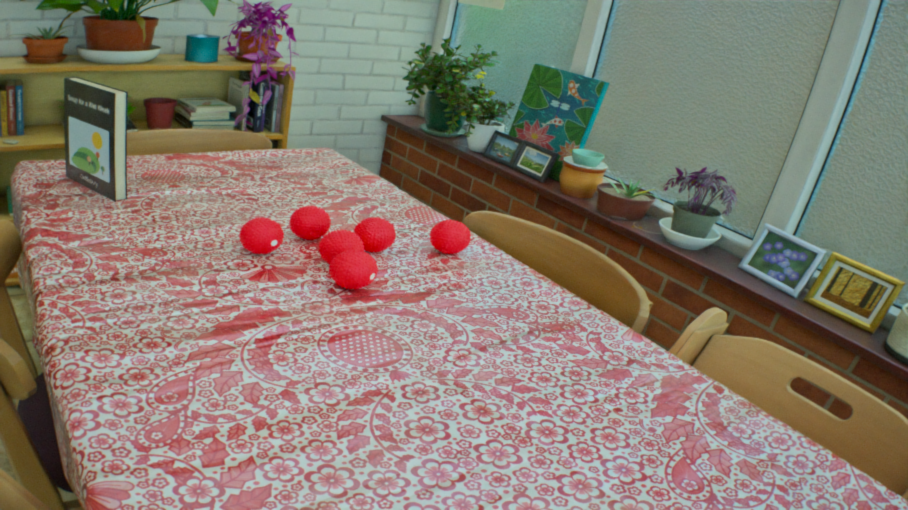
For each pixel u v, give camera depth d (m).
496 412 0.780
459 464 0.685
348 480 0.639
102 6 1.709
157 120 2.217
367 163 2.985
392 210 1.379
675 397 0.857
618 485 0.681
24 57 1.876
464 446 0.714
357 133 2.878
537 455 0.714
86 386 0.696
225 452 0.649
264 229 1.062
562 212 2.138
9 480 0.566
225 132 1.680
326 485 0.628
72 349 0.755
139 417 0.675
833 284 1.510
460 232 1.171
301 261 1.094
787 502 0.674
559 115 2.219
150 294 0.922
